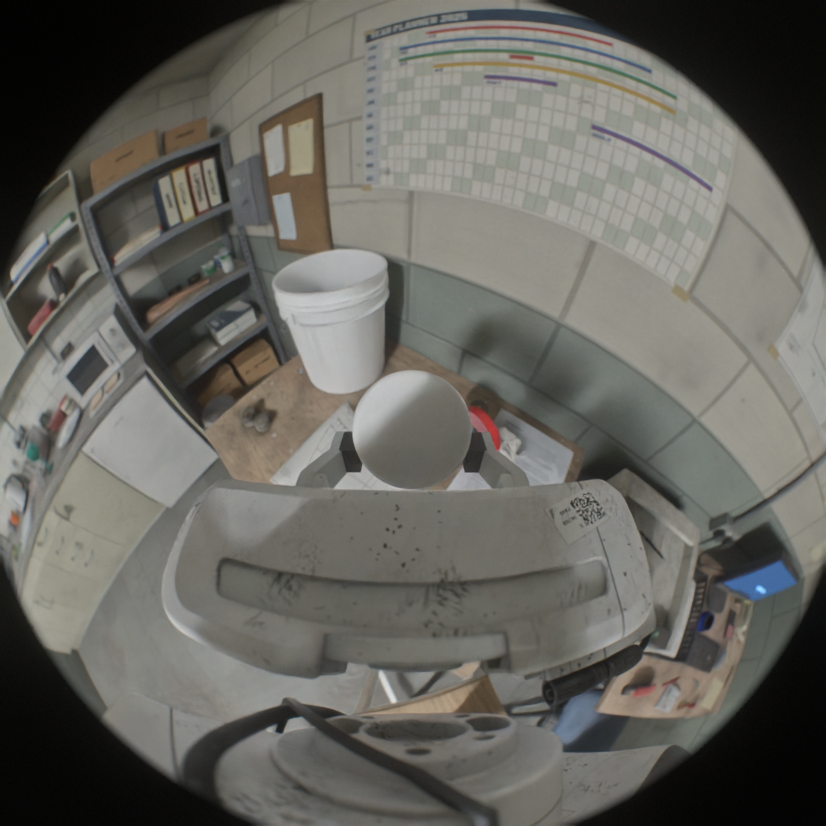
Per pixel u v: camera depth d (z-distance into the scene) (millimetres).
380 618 62
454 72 178
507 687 771
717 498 393
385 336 963
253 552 73
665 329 346
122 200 355
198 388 1360
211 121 411
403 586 71
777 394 151
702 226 156
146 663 456
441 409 127
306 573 70
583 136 192
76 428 485
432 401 127
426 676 835
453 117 283
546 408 714
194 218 699
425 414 126
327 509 90
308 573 70
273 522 83
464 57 133
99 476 628
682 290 268
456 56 135
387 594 69
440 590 70
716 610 307
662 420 461
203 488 1313
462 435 126
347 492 98
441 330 777
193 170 508
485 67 145
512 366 700
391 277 741
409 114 308
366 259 663
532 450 694
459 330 734
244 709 543
